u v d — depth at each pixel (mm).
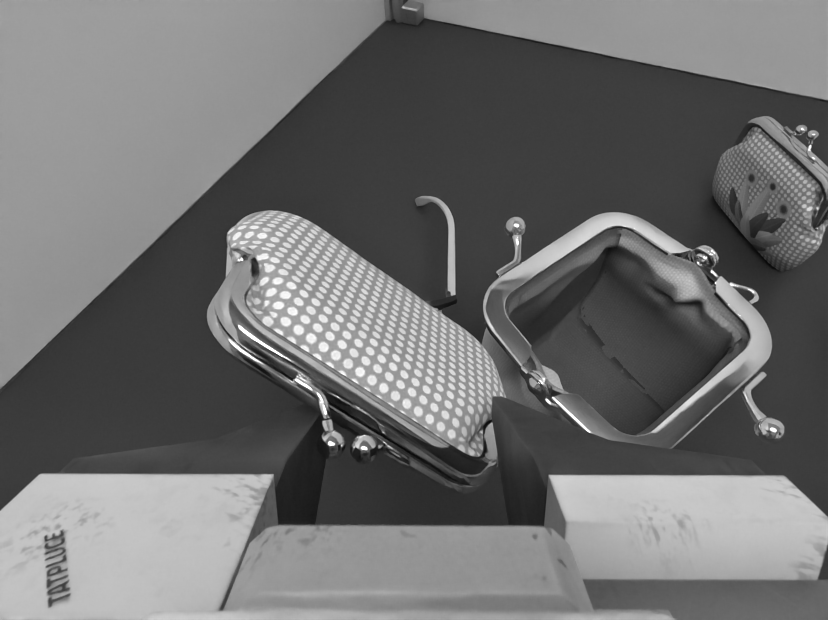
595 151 472
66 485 86
